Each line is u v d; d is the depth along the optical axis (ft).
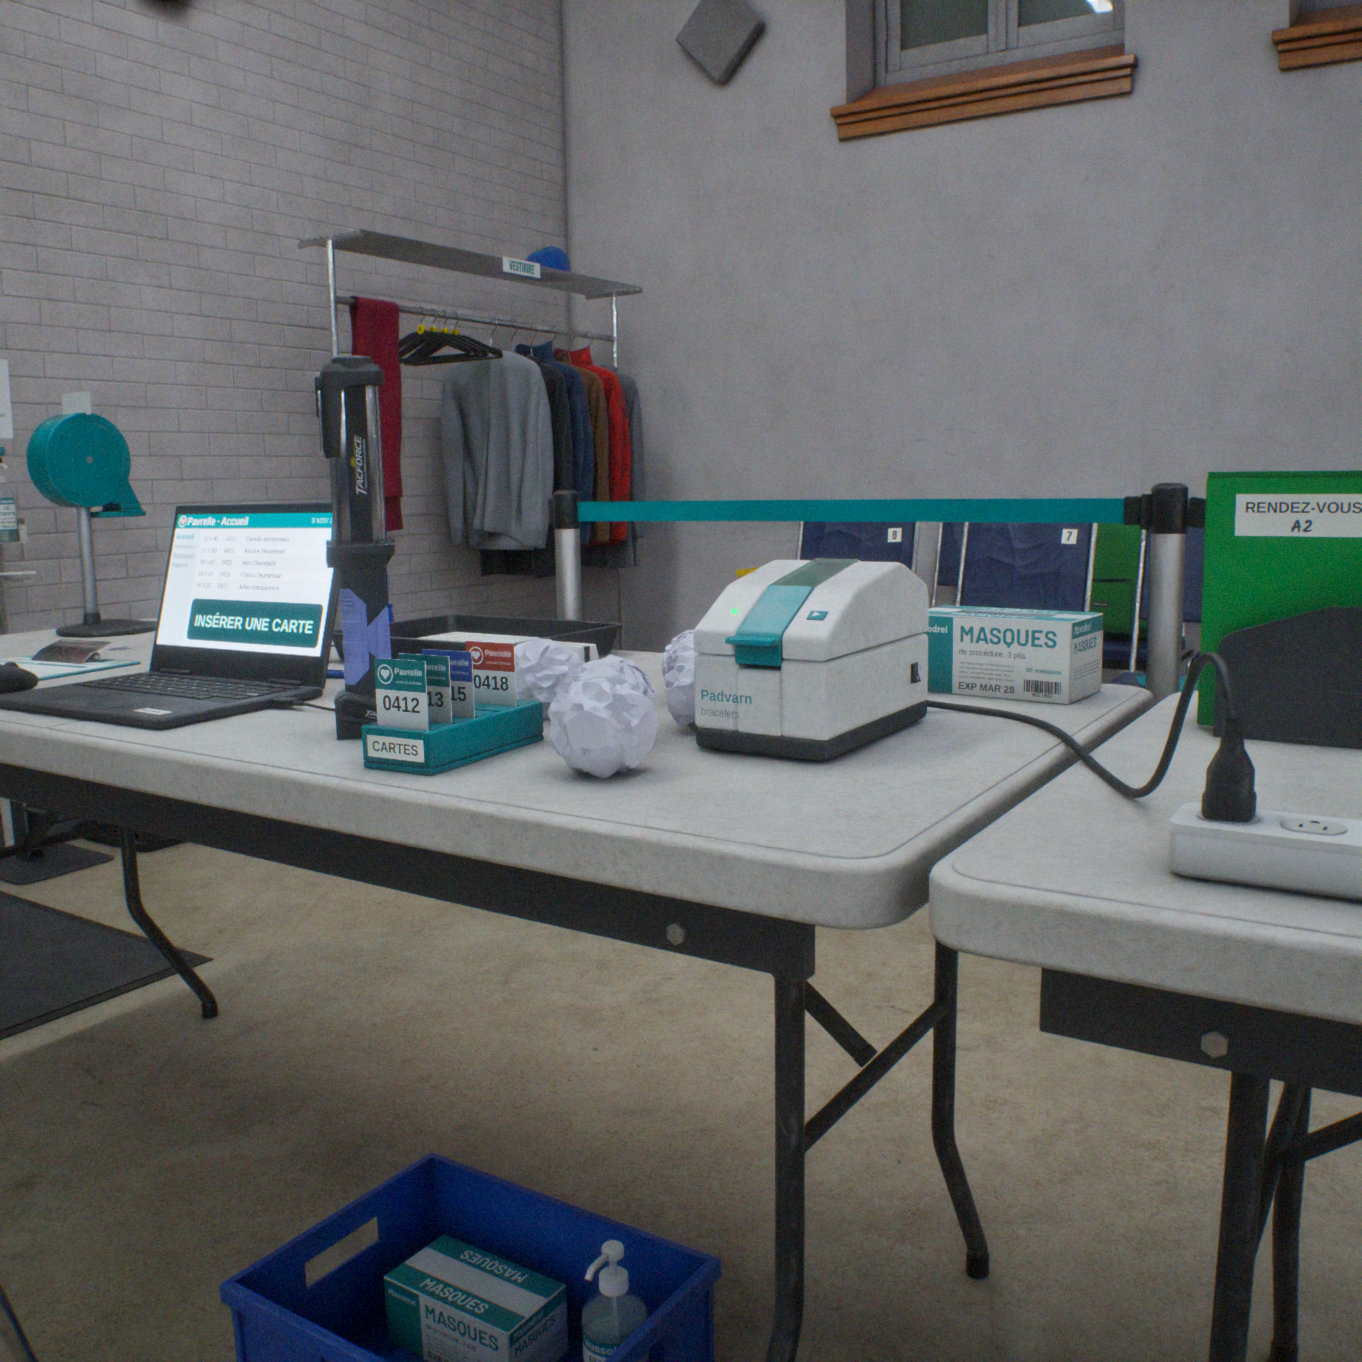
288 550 4.738
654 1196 5.584
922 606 3.807
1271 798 2.889
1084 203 13.702
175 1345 4.582
